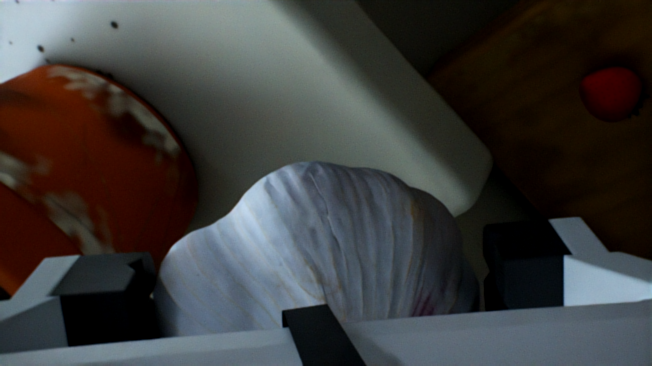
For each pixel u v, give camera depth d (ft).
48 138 0.856
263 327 0.389
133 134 0.926
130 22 0.907
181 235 1.015
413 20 1.518
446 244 0.433
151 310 0.441
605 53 1.272
